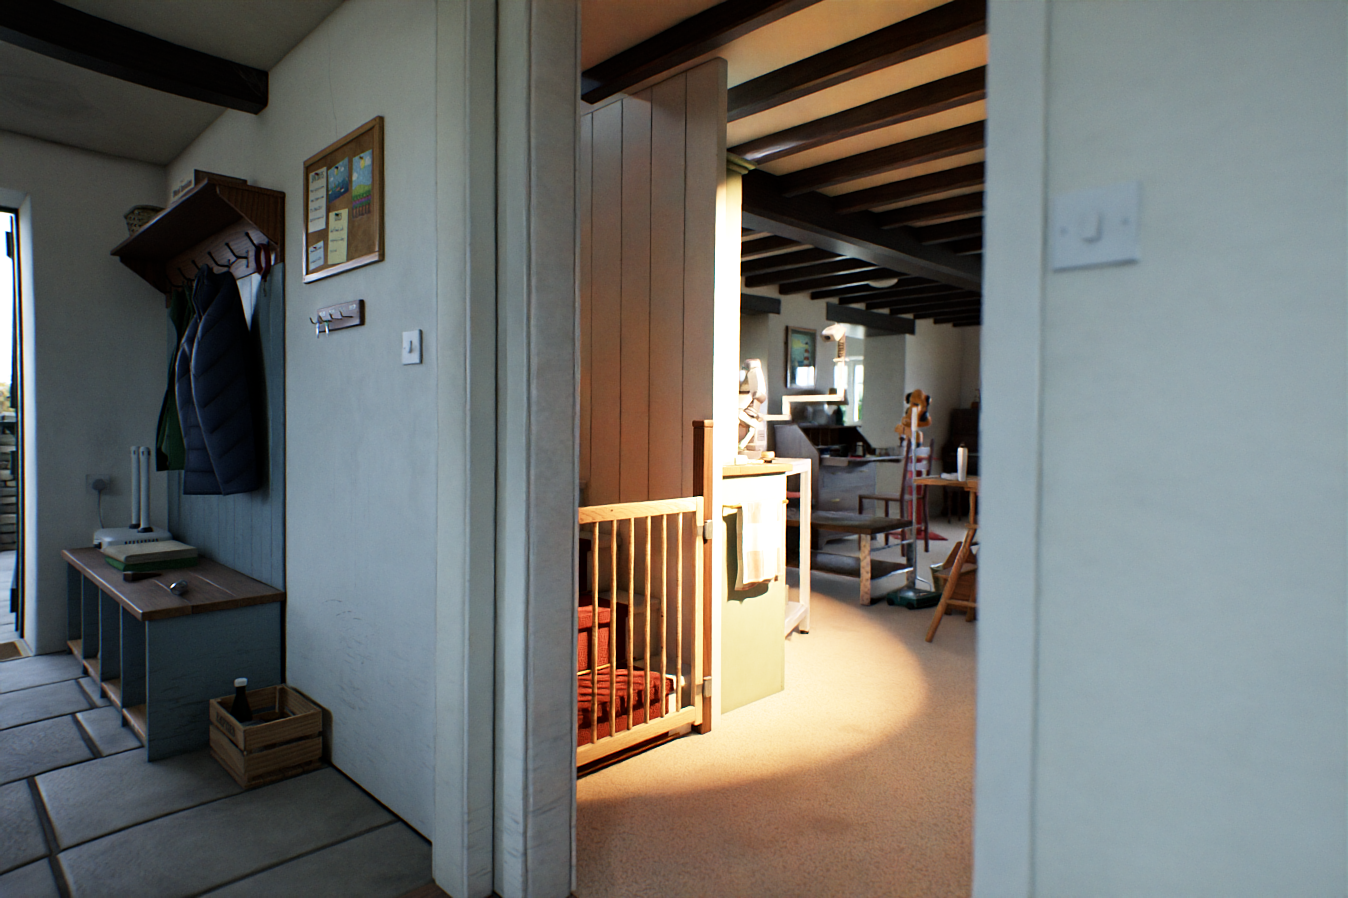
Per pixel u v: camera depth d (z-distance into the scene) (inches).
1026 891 35.21
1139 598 32.36
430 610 75.19
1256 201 29.55
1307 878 29.26
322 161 91.50
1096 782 33.60
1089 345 33.60
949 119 121.00
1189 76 31.01
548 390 64.18
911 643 144.89
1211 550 30.58
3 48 102.99
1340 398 28.02
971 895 67.55
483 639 65.75
